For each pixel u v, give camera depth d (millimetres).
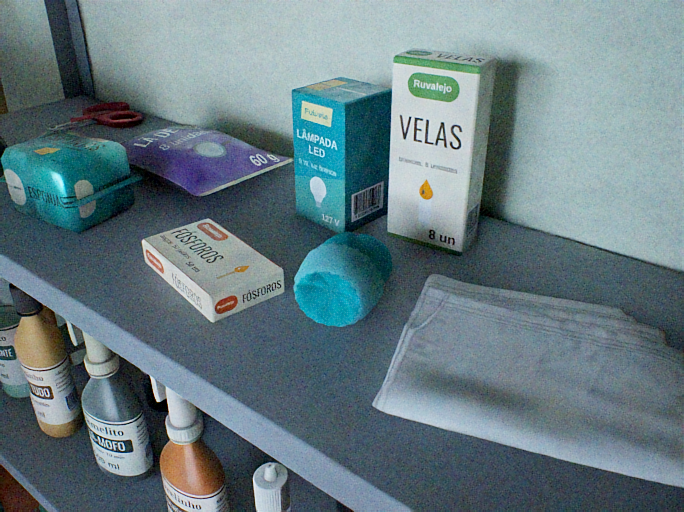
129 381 927
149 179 667
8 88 1125
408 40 580
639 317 445
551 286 481
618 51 472
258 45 701
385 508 317
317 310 429
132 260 518
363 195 554
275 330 433
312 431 351
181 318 446
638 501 309
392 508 313
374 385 384
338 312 427
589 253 525
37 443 822
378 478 322
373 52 609
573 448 326
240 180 612
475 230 534
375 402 357
